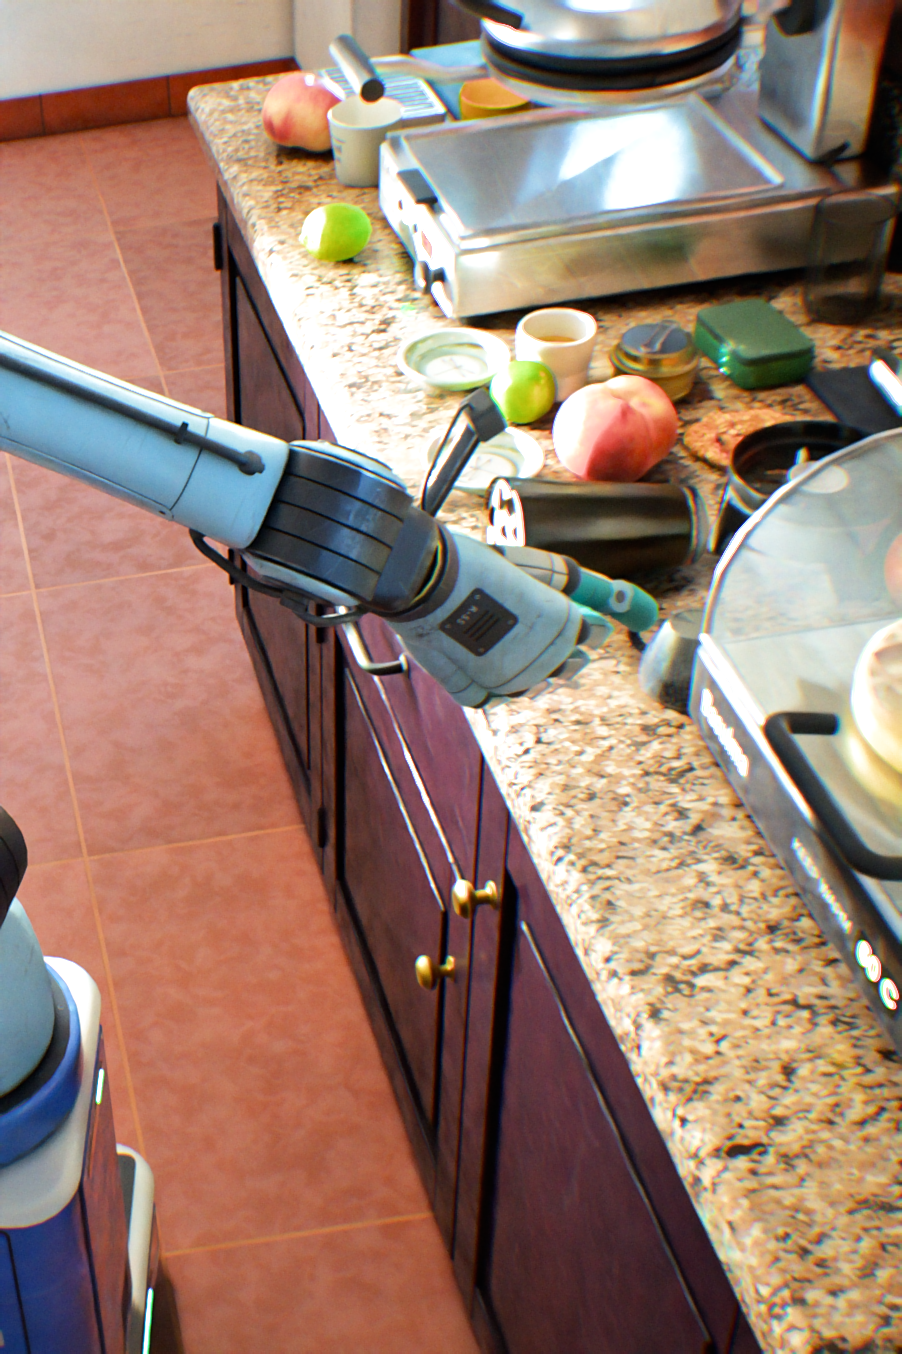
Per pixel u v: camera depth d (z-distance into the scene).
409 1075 1.979
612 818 1.232
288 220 1.961
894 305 1.694
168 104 4.412
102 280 3.828
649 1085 1.088
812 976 1.112
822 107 1.713
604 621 1.185
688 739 1.282
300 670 2.257
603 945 1.154
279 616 2.353
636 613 1.165
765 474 1.421
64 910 2.458
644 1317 1.268
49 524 3.161
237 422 2.457
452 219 1.729
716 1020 1.095
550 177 1.783
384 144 1.892
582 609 1.198
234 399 2.436
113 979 2.356
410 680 1.660
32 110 4.388
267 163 2.076
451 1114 1.764
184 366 3.521
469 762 1.496
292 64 4.350
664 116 1.860
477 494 1.518
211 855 2.507
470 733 1.479
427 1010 1.820
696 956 1.134
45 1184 1.377
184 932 2.404
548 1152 1.451
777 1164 1.016
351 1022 2.260
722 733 1.224
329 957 2.344
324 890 2.434
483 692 1.154
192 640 2.872
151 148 4.309
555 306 1.760
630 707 1.314
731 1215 1.000
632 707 1.314
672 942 1.144
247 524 1.009
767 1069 1.064
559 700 1.328
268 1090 2.196
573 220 1.695
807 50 1.716
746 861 1.189
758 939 1.139
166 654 2.853
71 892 2.482
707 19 1.621
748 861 1.189
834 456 1.160
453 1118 1.757
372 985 2.081
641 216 1.692
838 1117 1.034
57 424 1.011
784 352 1.594
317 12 4.072
